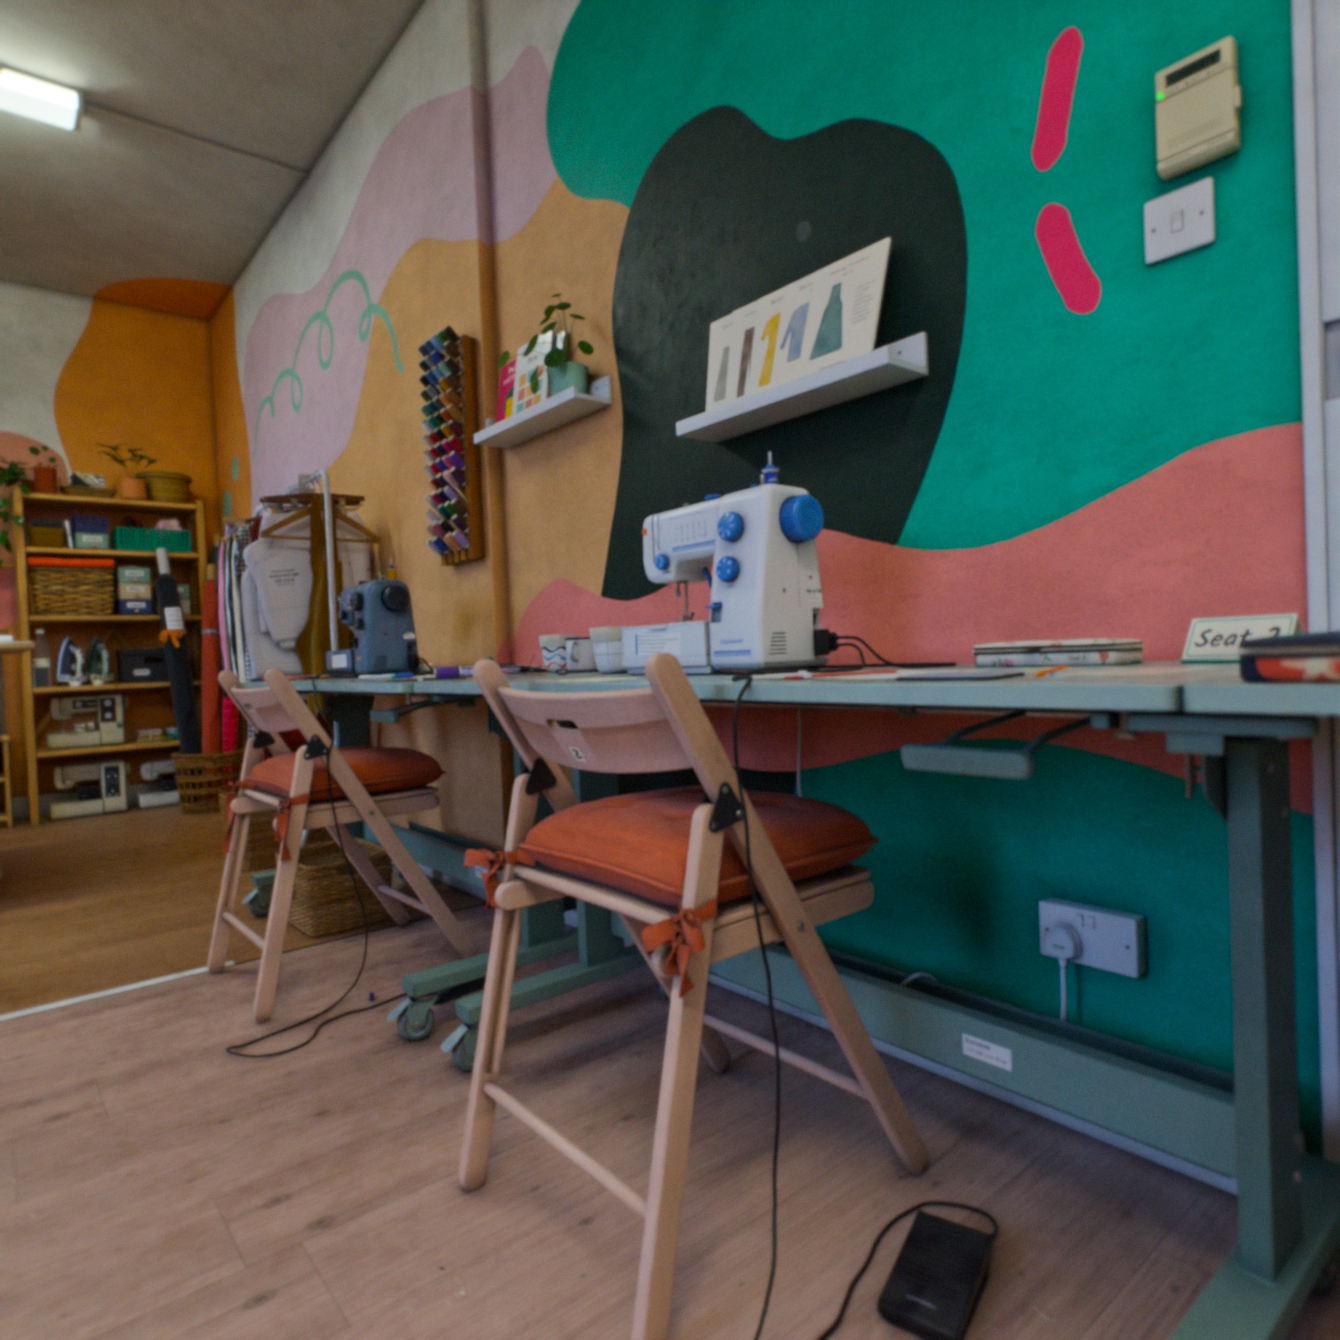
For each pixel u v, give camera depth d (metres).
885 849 1.608
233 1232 1.174
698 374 1.954
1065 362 1.310
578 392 2.224
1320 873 1.072
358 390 3.458
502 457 2.671
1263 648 0.598
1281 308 1.095
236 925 2.091
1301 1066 1.113
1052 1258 1.062
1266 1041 0.833
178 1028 1.855
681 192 1.973
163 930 2.566
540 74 2.411
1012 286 1.370
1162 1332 0.943
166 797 4.950
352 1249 1.130
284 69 3.143
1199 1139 0.941
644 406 2.112
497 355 2.668
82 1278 1.096
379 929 2.494
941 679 0.850
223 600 3.400
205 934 2.511
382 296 3.226
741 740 1.896
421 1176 1.285
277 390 4.319
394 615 2.491
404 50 2.983
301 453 4.062
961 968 1.494
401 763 2.118
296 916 2.537
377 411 3.313
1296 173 1.067
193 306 5.148
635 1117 1.424
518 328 2.563
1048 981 1.372
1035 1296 1.002
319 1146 1.376
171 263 4.596
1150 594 1.230
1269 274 1.103
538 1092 1.519
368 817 2.025
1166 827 1.227
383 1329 0.992
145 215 4.105
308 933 2.456
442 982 1.754
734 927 1.034
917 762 0.844
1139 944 1.240
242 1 2.815
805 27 1.672
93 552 4.670
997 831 1.430
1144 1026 1.262
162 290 4.916
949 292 1.456
